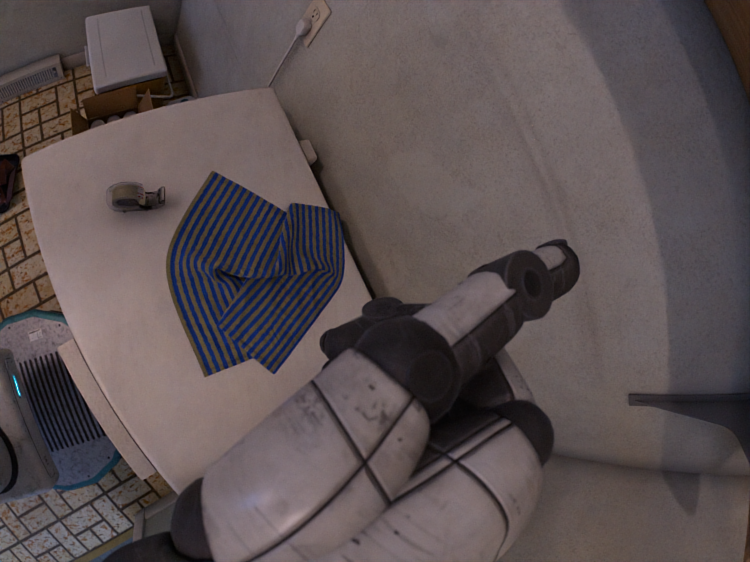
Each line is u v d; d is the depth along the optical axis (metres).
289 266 0.547
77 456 0.610
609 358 0.387
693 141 0.198
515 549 0.386
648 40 0.182
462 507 0.050
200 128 0.482
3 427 0.261
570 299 0.409
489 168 0.421
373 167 0.596
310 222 0.596
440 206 0.522
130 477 0.866
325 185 0.742
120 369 0.366
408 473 0.057
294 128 0.729
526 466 0.058
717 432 0.250
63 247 0.329
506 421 0.068
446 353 0.072
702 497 0.239
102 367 0.349
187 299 0.445
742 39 0.083
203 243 0.471
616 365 0.380
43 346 0.612
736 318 0.212
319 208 0.612
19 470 0.259
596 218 0.333
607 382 0.402
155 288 0.417
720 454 0.245
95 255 0.362
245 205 0.522
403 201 0.581
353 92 0.537
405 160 0.530
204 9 0.795
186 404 0.419
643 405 0.353
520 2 0.261
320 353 0.573
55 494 0.639
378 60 0.460
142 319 0.399
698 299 0.253
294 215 0.568
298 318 0.556
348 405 0.061
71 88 0.842
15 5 0.336
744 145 0.149
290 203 0.577
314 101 0.628
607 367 0.394
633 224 0.296
